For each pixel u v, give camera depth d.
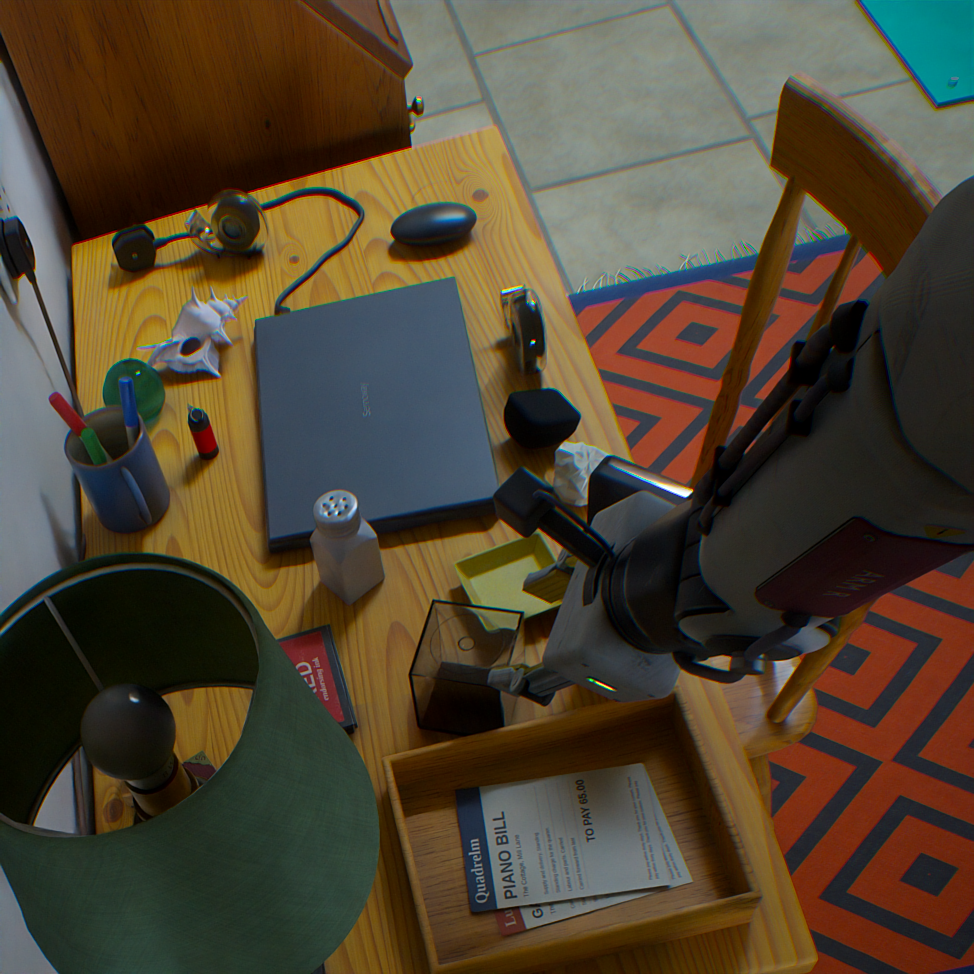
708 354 1.996
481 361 1.099
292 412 1.093
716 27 2.421
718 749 0.867
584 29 2.523
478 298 1.140
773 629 0.445
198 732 0.983
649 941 0.805
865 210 0.897
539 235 1.162
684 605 0.470
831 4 2.372
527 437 1.003
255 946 0.526
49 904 0.501
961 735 1.586
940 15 2.260
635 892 0.826
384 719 0.946
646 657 0.573
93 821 1.024
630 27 2.489
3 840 0.472
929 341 0.227
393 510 1.010
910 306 0.232
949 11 2.260
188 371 1.172
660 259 2.135
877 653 1.670
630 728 0.884
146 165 1.357
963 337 0.213
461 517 1.012
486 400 1.075
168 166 1.362
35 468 1.060
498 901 0.845
